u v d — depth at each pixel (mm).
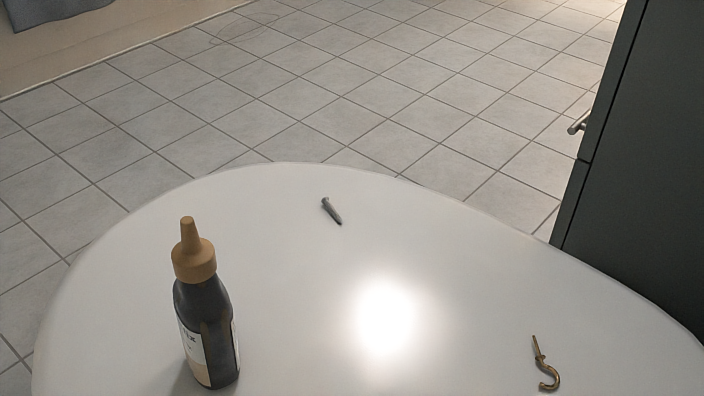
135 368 385
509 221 1173
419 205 510
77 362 390
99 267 454
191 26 1823
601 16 1905
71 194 1223
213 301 330
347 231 482
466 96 1527
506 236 483
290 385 375
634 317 422
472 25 1846
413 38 1775
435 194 527
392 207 506
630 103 613
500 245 474
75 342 402
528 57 1690
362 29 1818
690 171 606
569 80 1594
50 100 1495
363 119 1443
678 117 587
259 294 431
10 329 968
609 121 638
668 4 544
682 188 620
